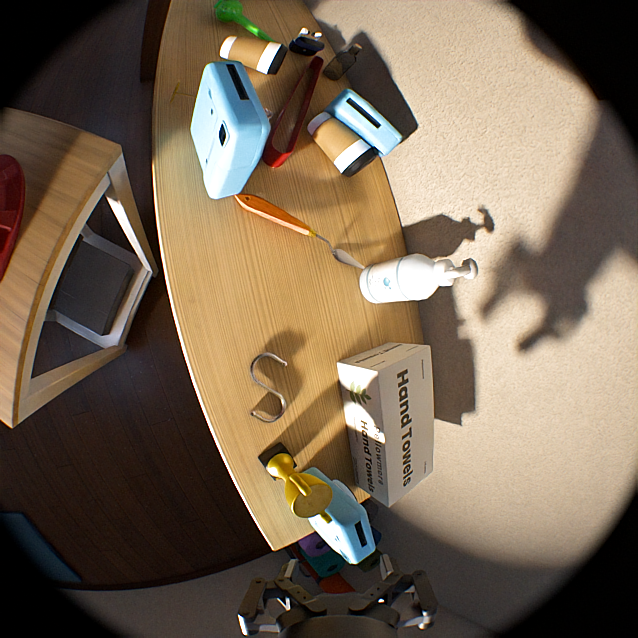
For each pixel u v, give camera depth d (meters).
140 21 0.609
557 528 0.190
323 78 0.366
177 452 0.930
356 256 0.384
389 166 0.417
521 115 0.181
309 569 0.750
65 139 0.151
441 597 0.480
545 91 0.127
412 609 0.082
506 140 0.220
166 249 0.257
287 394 0.326
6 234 0.120
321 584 0.657
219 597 0.701
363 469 0.351
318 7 0.334
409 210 0.415
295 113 0.336
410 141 0.358
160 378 0.919
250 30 0.271
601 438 0.159
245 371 0.301
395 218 0.431
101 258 0.616
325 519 0.215
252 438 0.302
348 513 0.231
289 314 0.330
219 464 1.018
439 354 0.440
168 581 0.748
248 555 1.024
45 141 0.134
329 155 0.341
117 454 0.792
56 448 0.633
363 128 0.289
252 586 0.123
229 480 1.034
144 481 0.837
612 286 0.148
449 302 0.397
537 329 0.265
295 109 0.336
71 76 0.501
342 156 0.328
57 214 0.163
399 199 0.426
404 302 0.435
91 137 0.171
